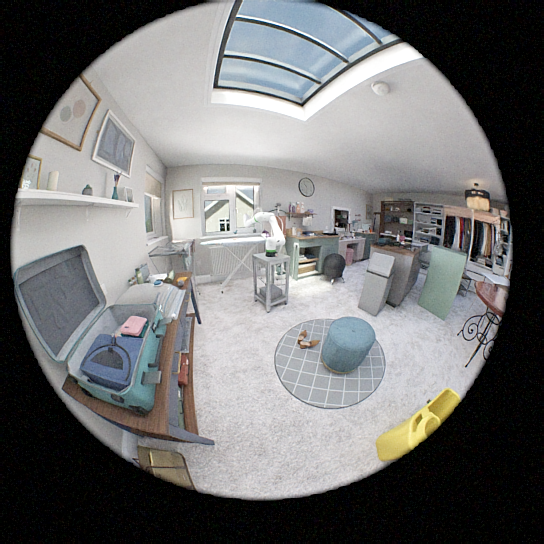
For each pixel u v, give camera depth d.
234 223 2.946
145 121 0.715
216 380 0.825
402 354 0.695
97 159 0.387
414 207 2.392
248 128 1.306
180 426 0.257
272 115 1.055
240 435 0.354
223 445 0.252
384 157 1.437
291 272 2.994
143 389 0.184
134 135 0.769
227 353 1.150
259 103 0.908
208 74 0.431
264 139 1.591
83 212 0.385
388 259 1.365
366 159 1.728
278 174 2.850
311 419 0.450
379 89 0.324
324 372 0.857
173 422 0.175
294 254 2.825
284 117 1.067
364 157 1.679
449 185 0.975
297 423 0.438
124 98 0.295
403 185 2.343
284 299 1.976
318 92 0.762
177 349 0.579
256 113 1.021
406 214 2.991
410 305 1.359
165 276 1.251
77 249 0.312
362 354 0.700
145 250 1.393
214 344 1.254
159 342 0.407
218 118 1.045
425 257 1.260
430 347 0.522
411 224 2.713
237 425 0.436
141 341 0.357
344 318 1.059
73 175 0.222
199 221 2.517
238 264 2.616
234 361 1.058
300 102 0.981
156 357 0.330
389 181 2.433
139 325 0.447
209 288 2.537
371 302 1.489
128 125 0.598
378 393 0.455
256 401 0.655
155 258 1.695
